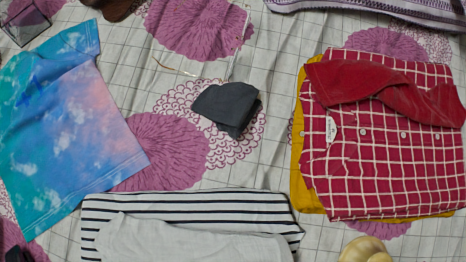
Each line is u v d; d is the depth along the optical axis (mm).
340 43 458
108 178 388
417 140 378
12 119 397
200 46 450
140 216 353
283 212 370
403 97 368
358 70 367
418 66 402
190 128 413
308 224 378
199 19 465
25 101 403
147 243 331
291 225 368
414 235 371
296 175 370
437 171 364
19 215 365
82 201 380
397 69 401
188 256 329
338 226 378
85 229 345
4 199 372
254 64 441
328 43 456
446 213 360
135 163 395
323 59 404
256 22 463
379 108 391
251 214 366
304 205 357
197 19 465
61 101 418
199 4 474
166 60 443
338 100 370
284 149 407
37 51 446
